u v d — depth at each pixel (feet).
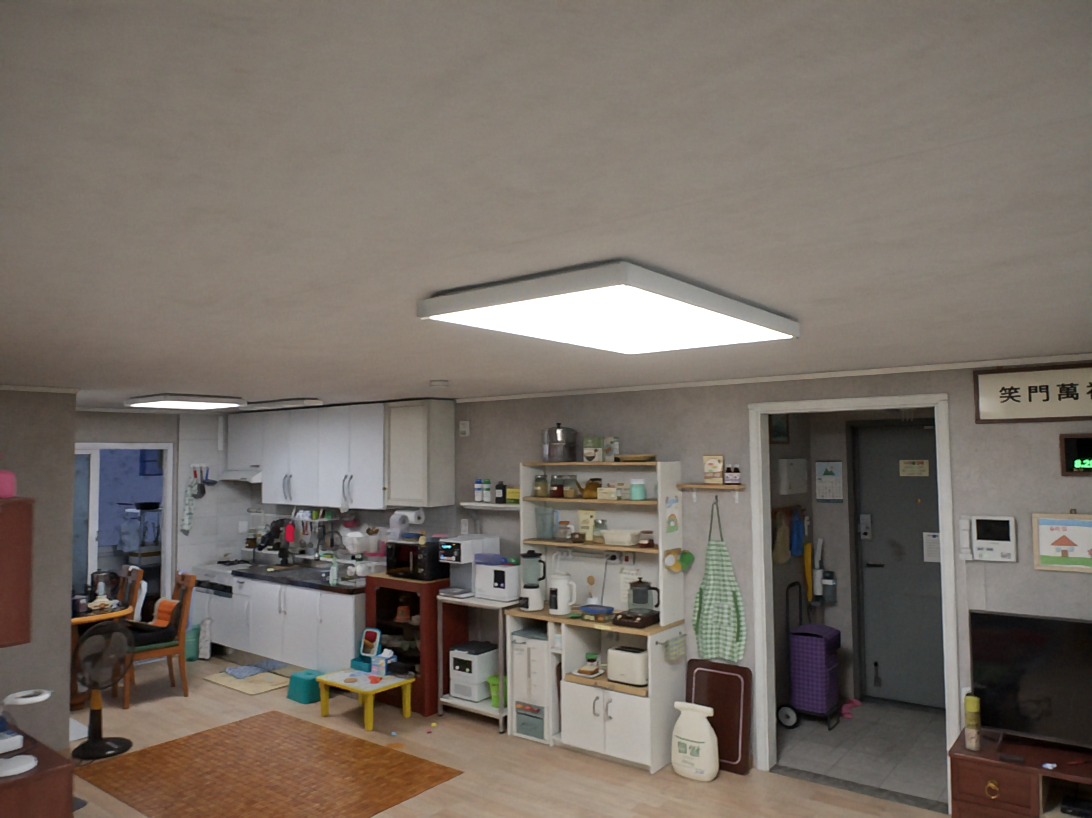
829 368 13.814
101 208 4.505
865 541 19.222
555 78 3.024
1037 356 12.241
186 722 17.714
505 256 5.756
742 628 15.091
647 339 8.639
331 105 3.230
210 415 24.876
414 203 4.516
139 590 21.254
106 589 19.820
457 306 6.773
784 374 14.792
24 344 9.796
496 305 6.530
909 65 2.932
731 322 7.561
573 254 5.721
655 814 13.003
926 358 12.443
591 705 15.473
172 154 3.721
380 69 2.933
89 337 9.308
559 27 2.658
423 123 3.423
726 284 6.797
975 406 12.781
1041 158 3.878
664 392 16.477
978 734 11.629
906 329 9.421
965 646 12.757
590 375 14.603
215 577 23.208
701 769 14.245
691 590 15.878
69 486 15.804
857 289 7.052
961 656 12.786
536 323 7.502
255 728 17.269
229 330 8.942
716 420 15.713
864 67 2.948
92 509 22.032
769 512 15.292
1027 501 12.313
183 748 16.069
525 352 11.202
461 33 2.688
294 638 20.718
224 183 4.133
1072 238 5.370
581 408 17.780
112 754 15.639
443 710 18.484
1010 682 11.764
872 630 19.016
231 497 25.306
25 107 3.181
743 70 2.971
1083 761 11.025
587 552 17.382
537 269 6.174
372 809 13.251
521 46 2.781
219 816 12.982
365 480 20.815
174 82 3.001
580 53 2.834
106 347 10.169
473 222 4.902
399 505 19.927
